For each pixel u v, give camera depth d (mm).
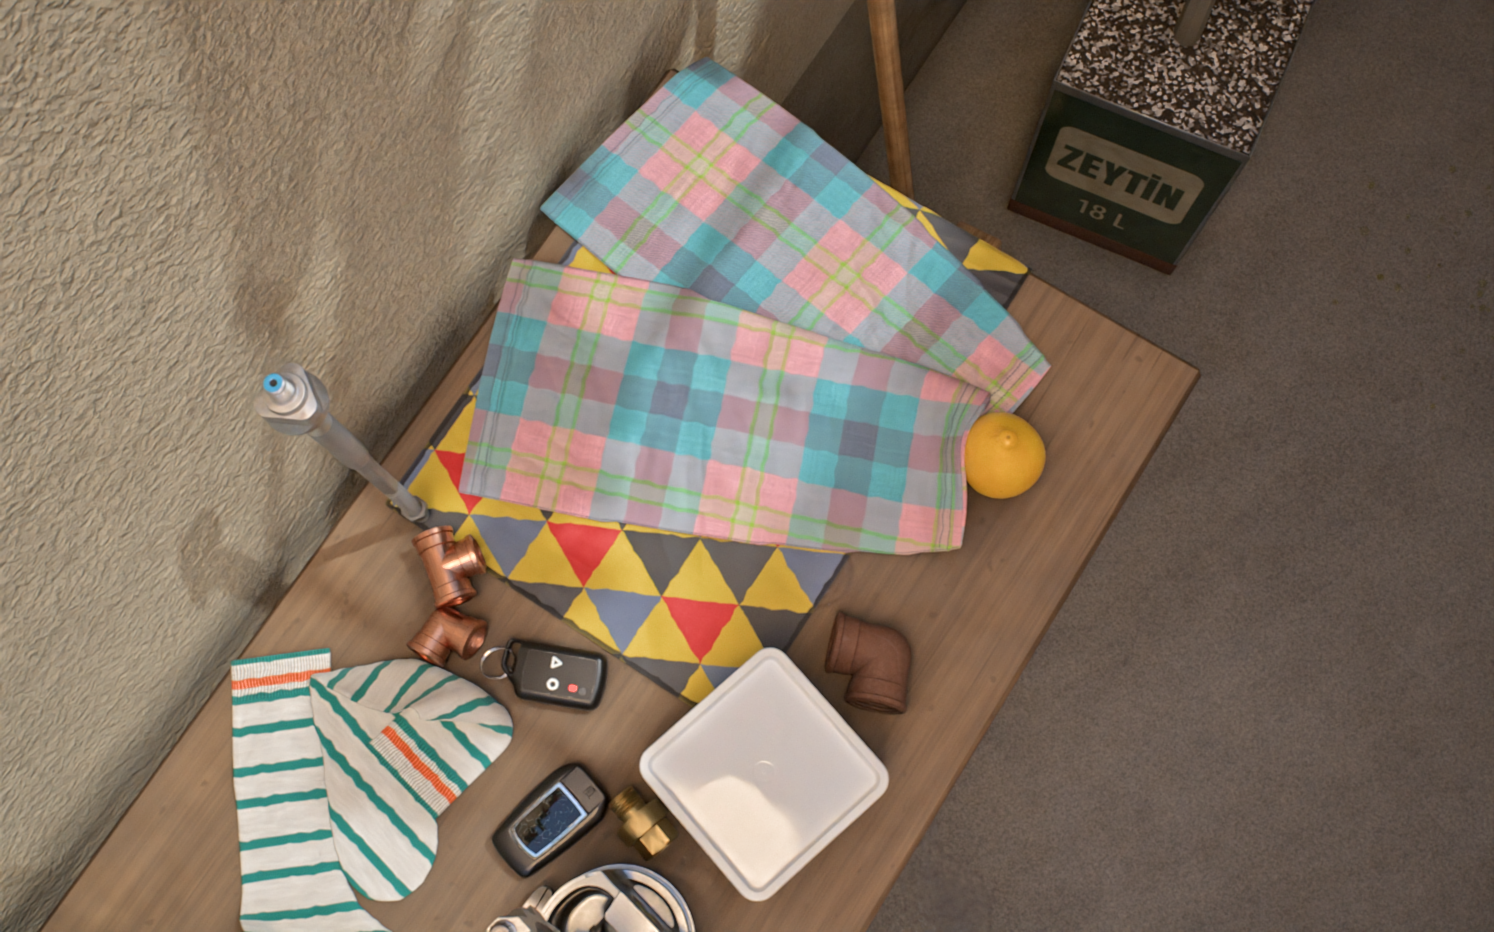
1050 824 1729
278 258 787
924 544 980
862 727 957
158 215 673
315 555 998
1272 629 1779
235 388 824
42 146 582
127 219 655
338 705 968
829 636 972
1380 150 1936
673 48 1132
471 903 936
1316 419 1845
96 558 792
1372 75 1964
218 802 957
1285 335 1874
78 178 611
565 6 925
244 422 855
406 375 1025
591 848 942
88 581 798
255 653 981
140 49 601
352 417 984
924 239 1038
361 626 984
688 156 1062
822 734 891
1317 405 1849
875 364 1000
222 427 835
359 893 940
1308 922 1692
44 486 712
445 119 867
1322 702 1755
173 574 881
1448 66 1964
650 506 995
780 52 1383
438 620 960
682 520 992
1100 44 1618
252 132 702
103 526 781
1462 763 1732
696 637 974
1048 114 1669
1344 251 1901
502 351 1028
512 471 1005
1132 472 995
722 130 1065
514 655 966
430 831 946
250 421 861
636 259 1042
